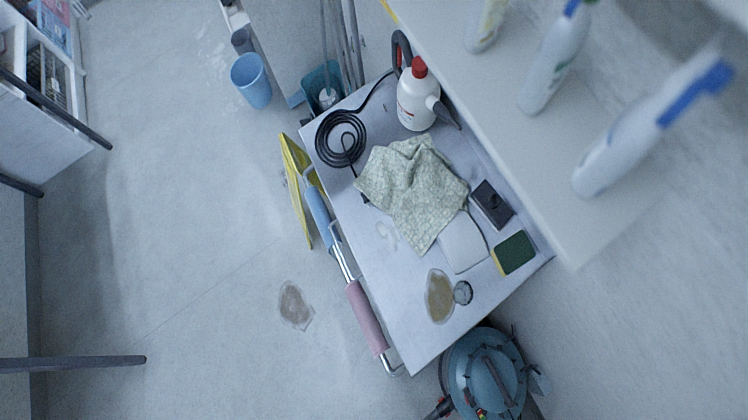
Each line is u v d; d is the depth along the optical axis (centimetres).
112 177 196.9
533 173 41.4
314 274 163.0
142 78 223.7
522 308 101.2
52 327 167.2
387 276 74.0
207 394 148.5
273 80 208.7
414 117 79.6
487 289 70.8
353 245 77.2
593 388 78.9
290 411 142.9
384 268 74.7
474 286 71.3
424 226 75.3
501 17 44.8
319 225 96.9
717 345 41.7
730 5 14.9
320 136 87.9
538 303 89.1
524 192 40.7
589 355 74.5
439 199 74.4
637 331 55.7
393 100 89.9
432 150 77.7
